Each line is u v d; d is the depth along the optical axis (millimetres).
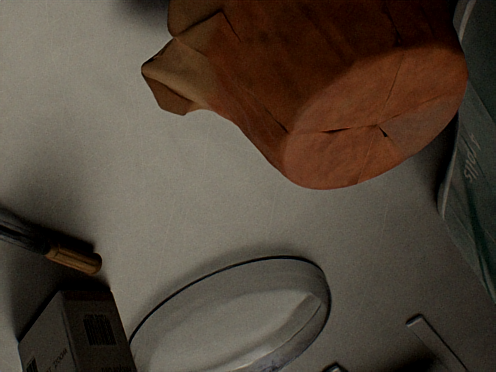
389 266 410
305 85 198
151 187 302
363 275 407
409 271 421
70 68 250
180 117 283
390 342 473
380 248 394
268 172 322
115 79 260
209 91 228
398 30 199
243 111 217
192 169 304
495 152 298
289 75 202
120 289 340
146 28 250
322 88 196
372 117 211
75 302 322
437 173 367
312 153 212
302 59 200
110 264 326
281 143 206
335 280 400
